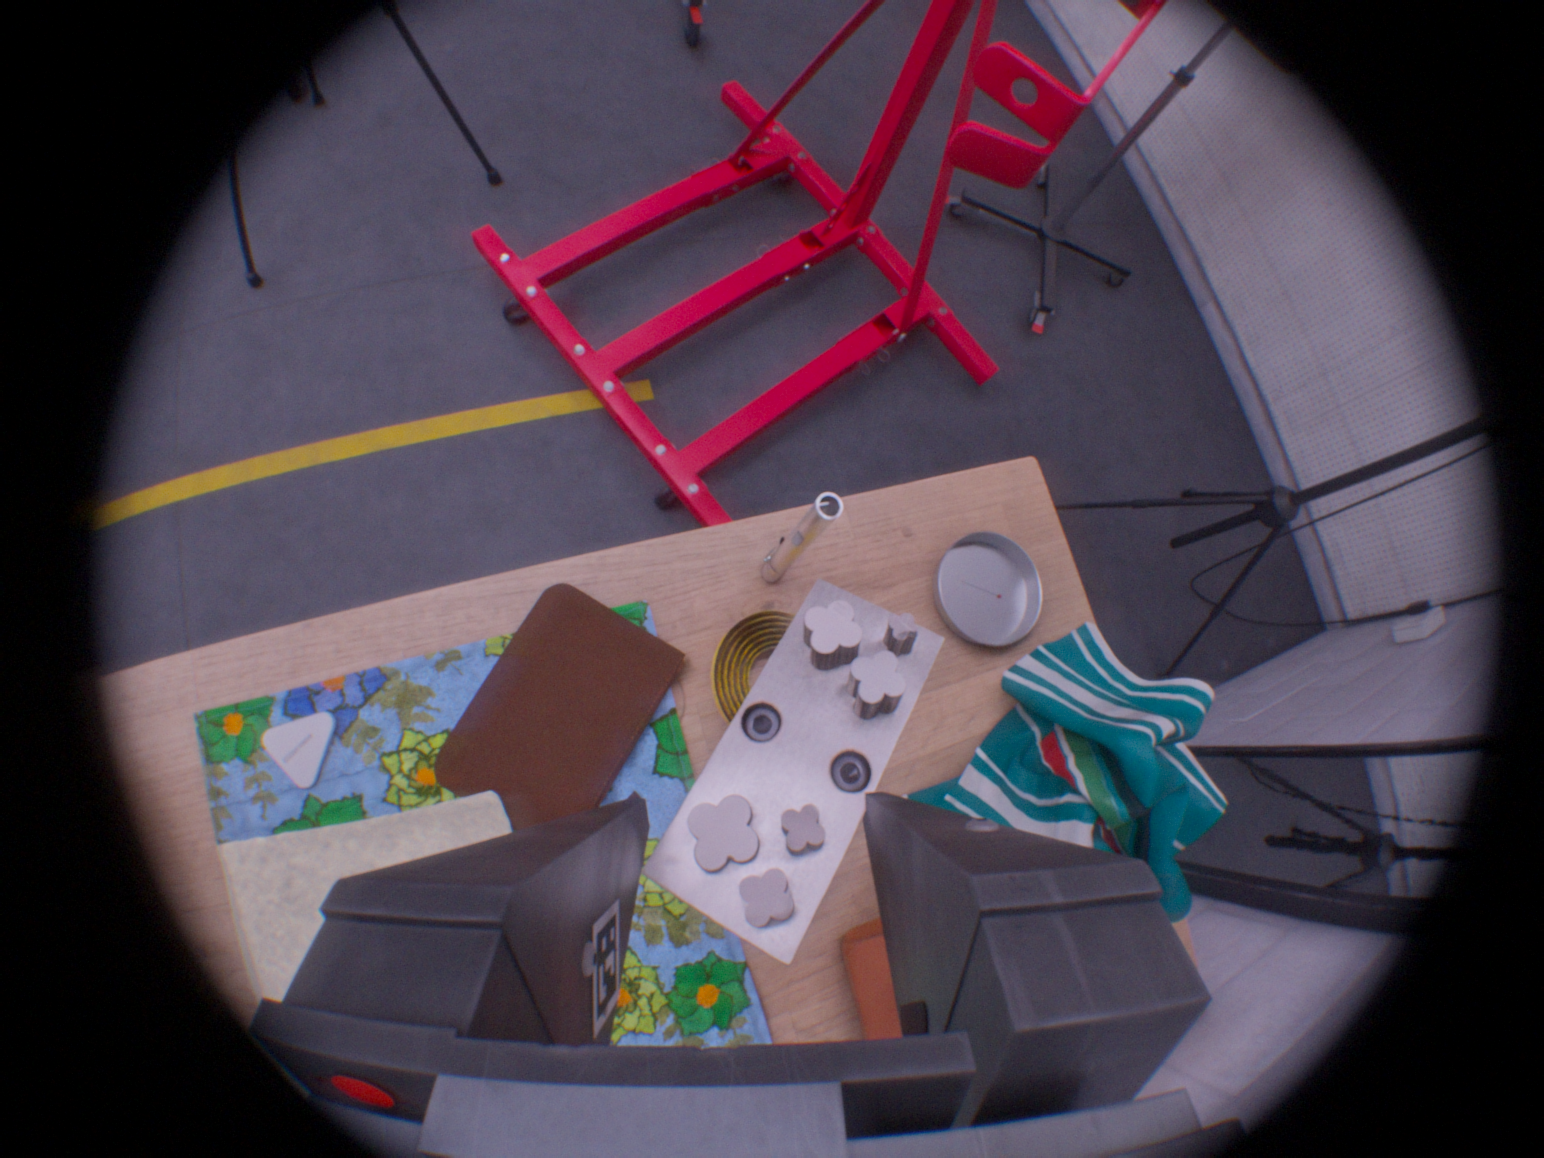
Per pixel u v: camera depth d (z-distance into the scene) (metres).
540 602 0.392
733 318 1.514
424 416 1.277
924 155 1.812
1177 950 0.069
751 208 1.603
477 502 1.268
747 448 1.447
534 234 1.433
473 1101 0.051
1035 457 1.651
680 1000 0.368
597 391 1.258
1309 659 1.528
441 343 1.319
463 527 1.250
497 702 0.372
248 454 1.165
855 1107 0.058
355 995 0.062
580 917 0.102
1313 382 1.659
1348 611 1.713
